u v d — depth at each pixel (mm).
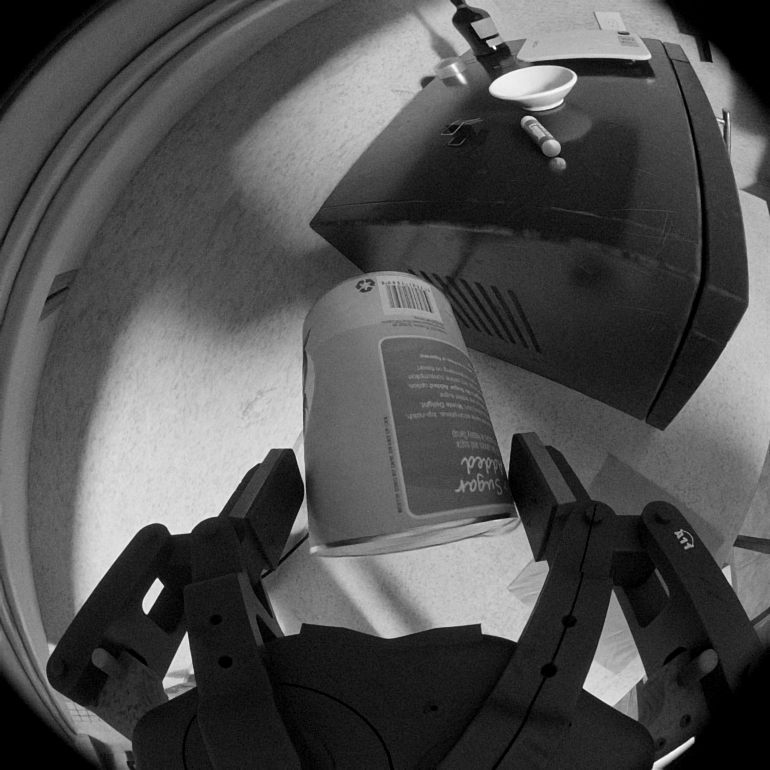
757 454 175
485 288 258
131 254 259
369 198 270
